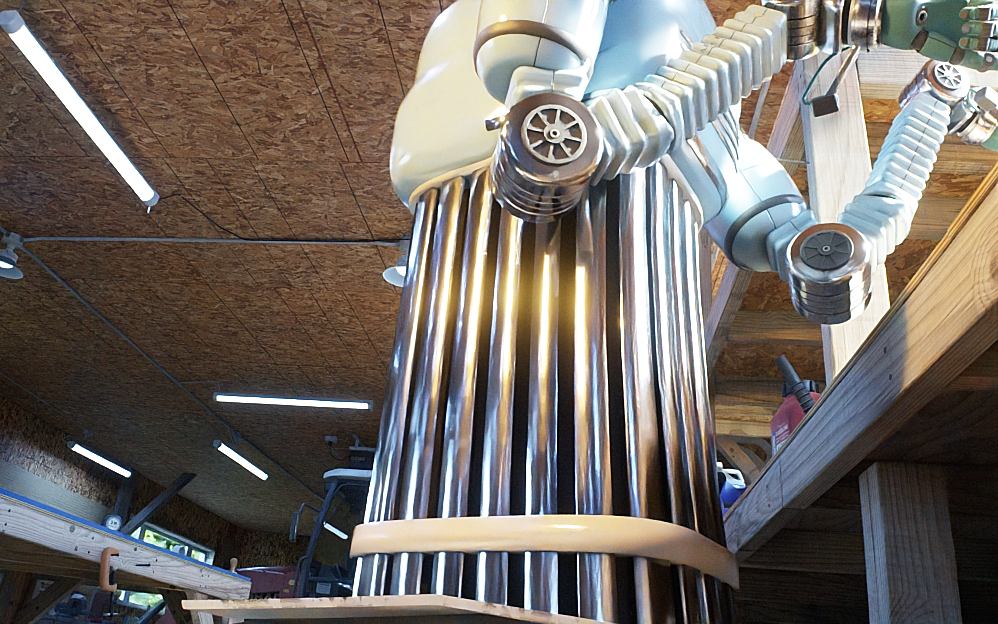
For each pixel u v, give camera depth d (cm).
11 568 352.8
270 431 737.9
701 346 83.0
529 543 64.5
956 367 75.8
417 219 92.2
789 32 80.0
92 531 265.9
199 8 270.5
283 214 387.0
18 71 308.3
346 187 360.3
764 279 209.1
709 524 70.5
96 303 508.4
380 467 79.2
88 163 363.3
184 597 370.0
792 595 230.5
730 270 199.2
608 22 83.3
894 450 127.3
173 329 535.0
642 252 76.2
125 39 287.3
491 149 86.1
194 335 541.0
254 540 1269.6
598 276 74.1
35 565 351.5
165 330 538.1
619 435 69.2
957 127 103.0
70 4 273.4
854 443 98.5
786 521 139.4
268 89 305.2
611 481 67.2
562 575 65.0
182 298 488.0
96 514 877.3
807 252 92.0
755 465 508.7
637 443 66.6
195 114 323.4
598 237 76.0
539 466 67.8
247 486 969.5
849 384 100.1
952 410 109.7
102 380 651.2
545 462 67.7
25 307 526.9
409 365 82.3
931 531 98.9
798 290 93.1
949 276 72.5
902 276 200.9
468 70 90.5
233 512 1142.3
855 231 91.4
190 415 716.3
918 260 193.4
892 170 95.8
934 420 113.8
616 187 79.9
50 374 652.0
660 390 71.5
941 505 100.1
